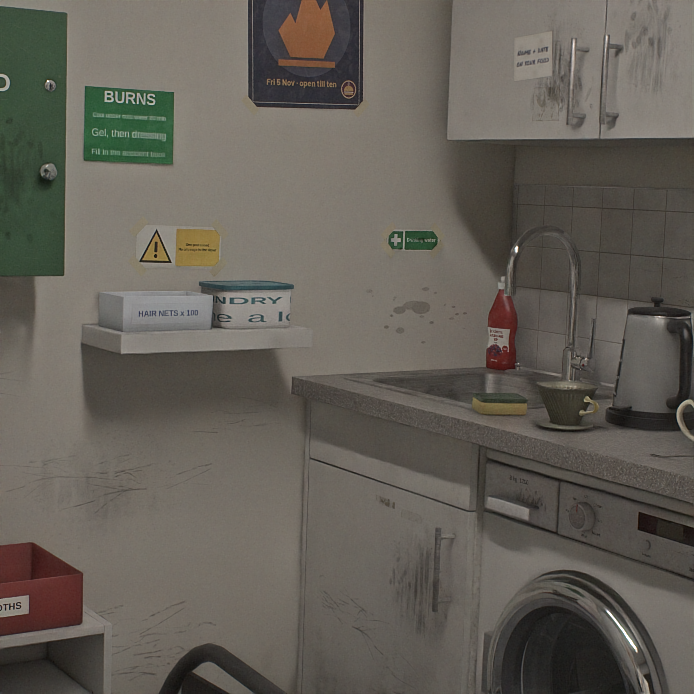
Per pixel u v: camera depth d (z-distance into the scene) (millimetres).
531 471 2717
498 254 3577
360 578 3150
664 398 2709
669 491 2311
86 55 2943
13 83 2702
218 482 3222
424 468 2937
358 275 3361
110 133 2985
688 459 2425
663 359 2709
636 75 2748
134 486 3111
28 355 2949
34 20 2710
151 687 3190
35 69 2721
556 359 3452
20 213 2738
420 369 3488
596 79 2840
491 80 3113
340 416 3196
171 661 3209
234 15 3112
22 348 2940
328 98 3259
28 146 2731
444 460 2879
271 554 3319
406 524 2997
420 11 3370
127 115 3001
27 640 2676
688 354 2645
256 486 3277
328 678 3274
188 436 3168
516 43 3038
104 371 3043
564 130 2923
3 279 2902
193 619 3228
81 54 2937
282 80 3190
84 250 2988
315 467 3292
